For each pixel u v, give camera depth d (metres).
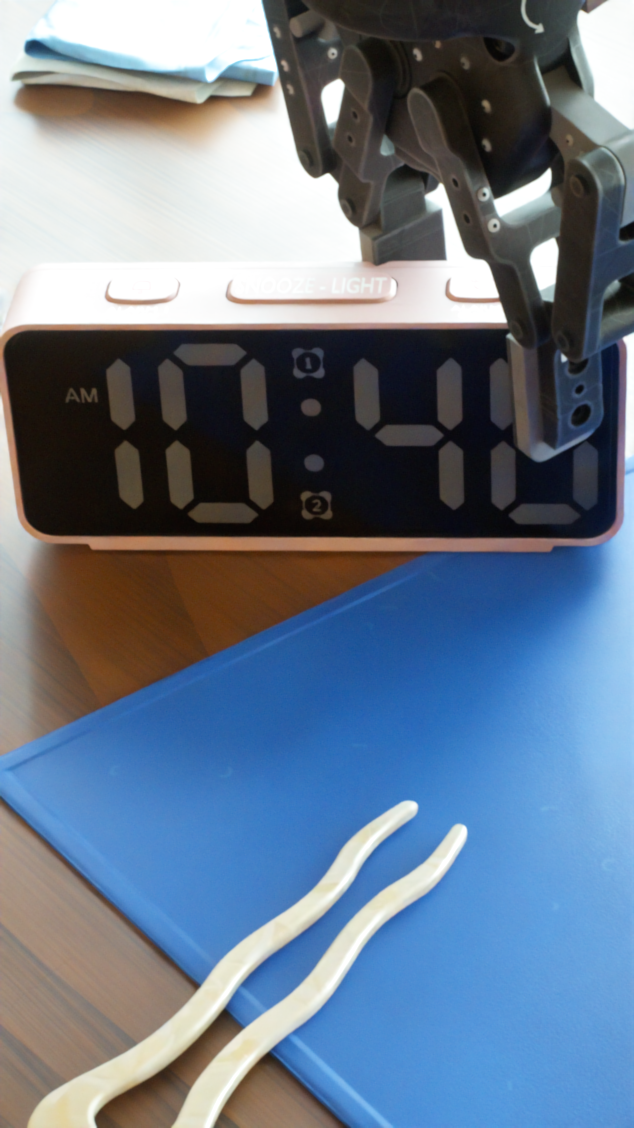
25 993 0.579
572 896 0.595
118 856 0.613
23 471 0.705
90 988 0.580
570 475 0.691
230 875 0.606
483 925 0.589
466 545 0.703
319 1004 0.567
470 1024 0.564
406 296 0.678
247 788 0.630
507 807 0.621
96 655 0.678
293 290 0.681
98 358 0.683
